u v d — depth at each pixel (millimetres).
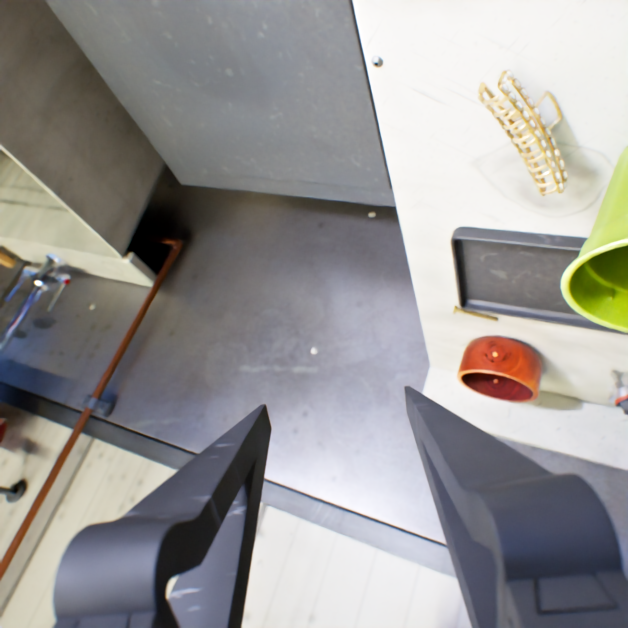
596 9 278
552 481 89
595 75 311
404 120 396
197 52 697
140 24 687
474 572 115
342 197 895
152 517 107
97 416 1025
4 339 1113
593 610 75
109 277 1190
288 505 831
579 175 385
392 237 1039
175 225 1235
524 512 84
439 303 649
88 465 975
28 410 1078
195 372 1011
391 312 955
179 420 968
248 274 1096
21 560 916
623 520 698
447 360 815
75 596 88
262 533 823
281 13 596
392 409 864
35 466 1007
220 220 1200
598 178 381
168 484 119
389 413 862
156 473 927
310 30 603
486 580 114
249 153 861
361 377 908
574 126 348
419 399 144
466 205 461
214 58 696
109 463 964
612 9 275
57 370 1113
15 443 1048
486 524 87
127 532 93
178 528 96
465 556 118
